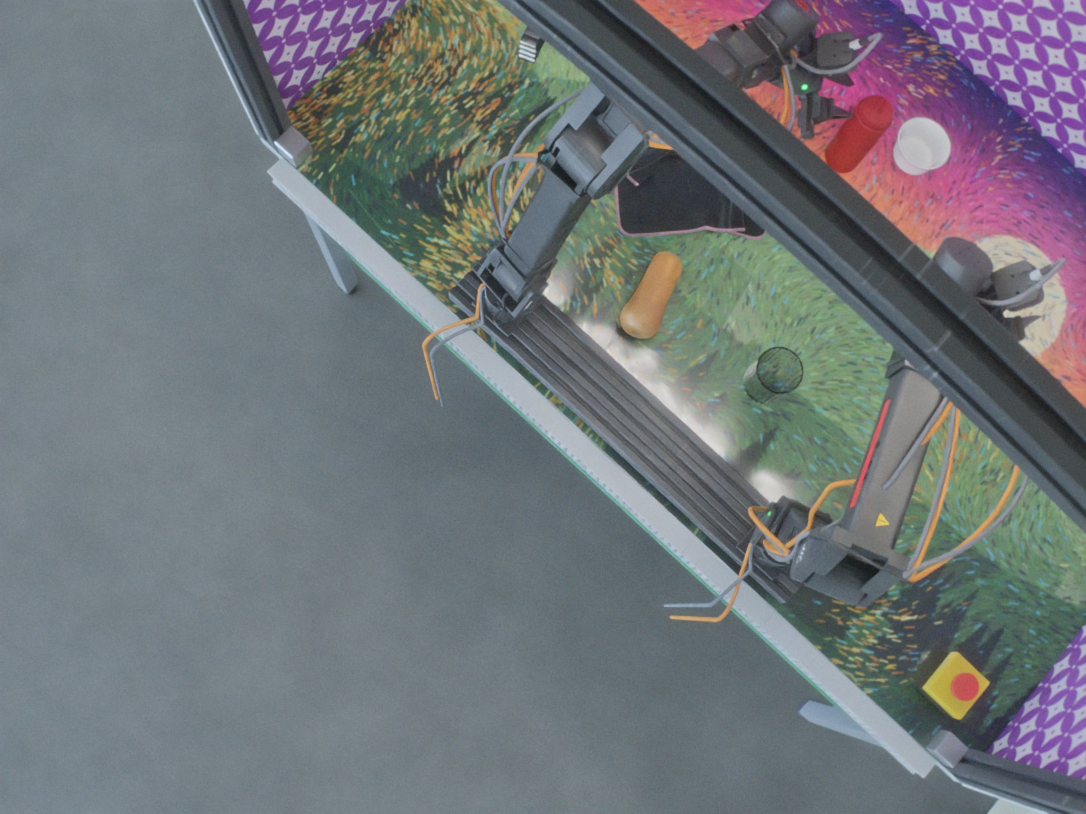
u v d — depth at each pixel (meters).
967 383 0.585
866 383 1.581
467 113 1.620
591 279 1.587
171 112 2.460
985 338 0.586
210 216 2.424
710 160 0.621
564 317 1.545
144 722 2.243
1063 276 1.624
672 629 2.325
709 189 1.584
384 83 1.622
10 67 2.464
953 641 1.527
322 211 1.589
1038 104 1.611
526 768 2.266
